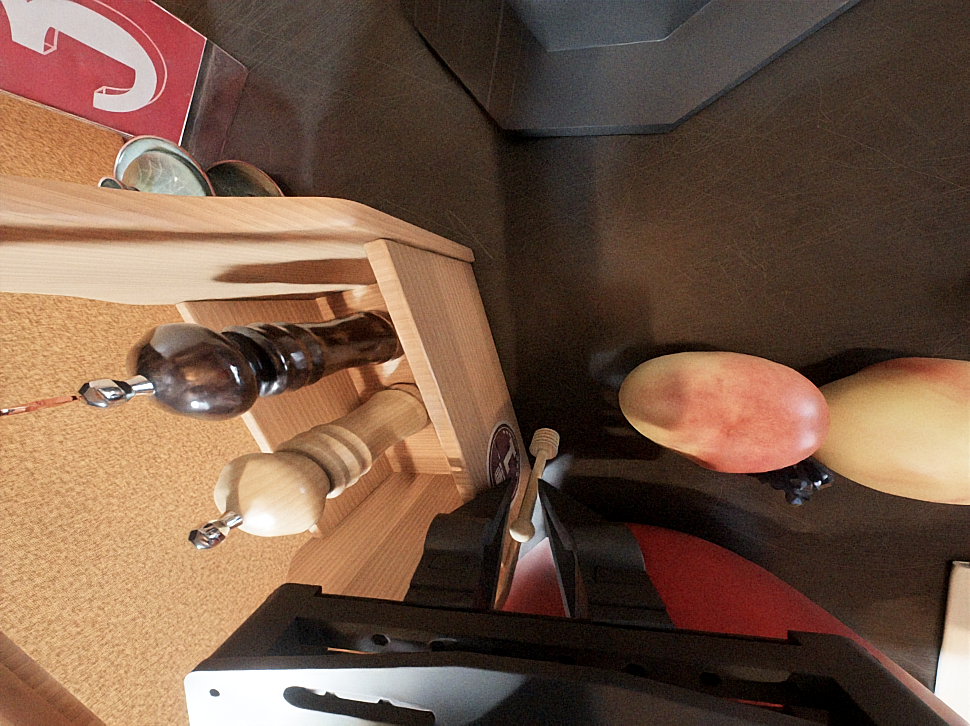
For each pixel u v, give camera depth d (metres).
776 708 0.070
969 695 0.202
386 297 0.120
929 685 0.213
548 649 0.067
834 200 0.139
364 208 0.100
